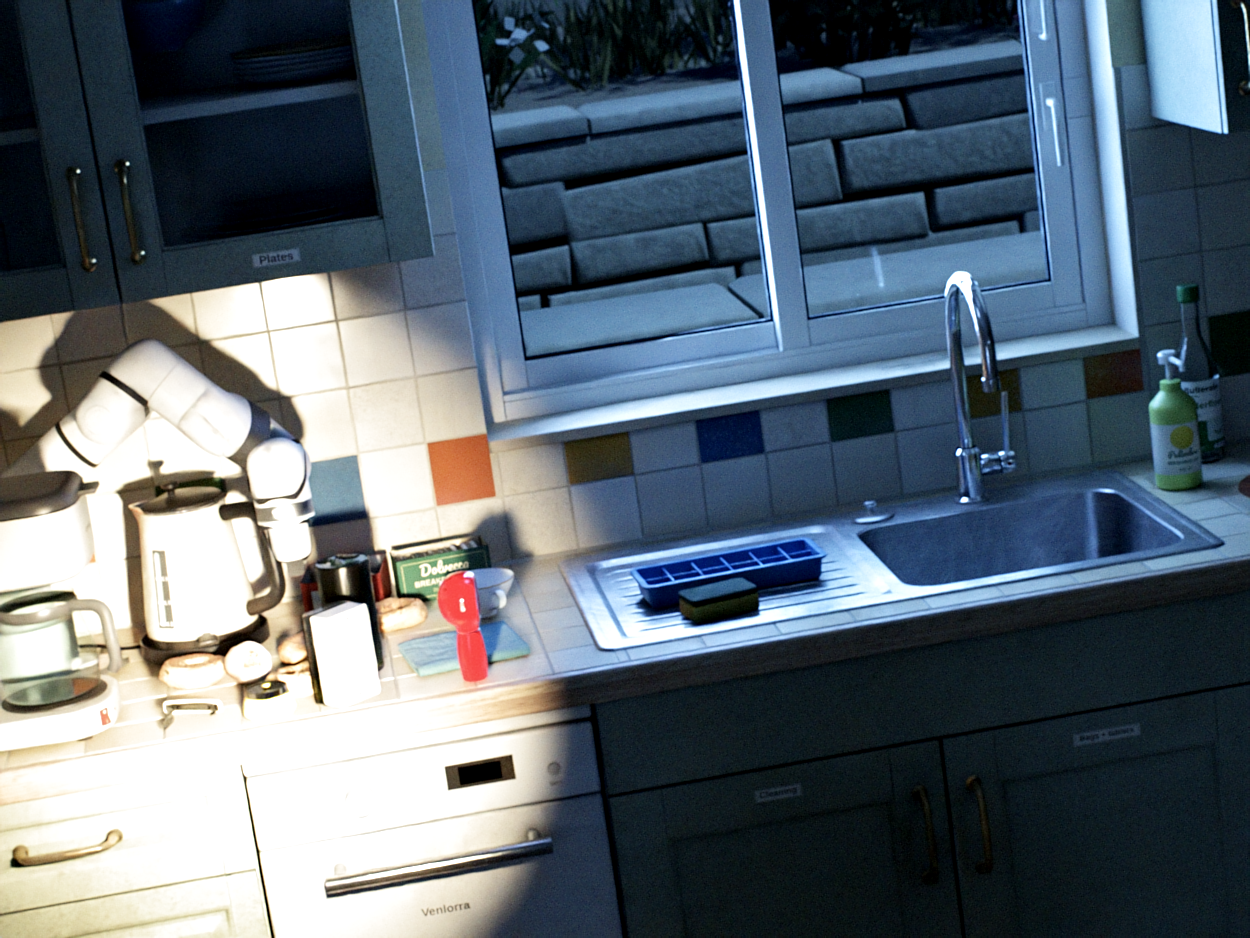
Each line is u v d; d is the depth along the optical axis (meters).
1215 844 3.723
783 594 3.741
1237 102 3.764
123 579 4.009
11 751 3.502
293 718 3.480
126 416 3.672
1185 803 3.697
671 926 3.628
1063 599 3.568
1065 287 4.257
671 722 3.569
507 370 4.194
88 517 3.547
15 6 3.513
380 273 3.969
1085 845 3.689
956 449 4.055
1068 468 4.177
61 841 3.488
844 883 3.651
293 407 3.992
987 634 3.564
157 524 3.772
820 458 4.121
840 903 3.656
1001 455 4.057
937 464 4.148
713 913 3.634
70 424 3.815
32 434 3.947
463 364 4.014
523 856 3.502
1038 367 4.139
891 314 4.228
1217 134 4.104
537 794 3.546
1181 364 3.903
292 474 3.664
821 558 3.766
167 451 3.979
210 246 3.607
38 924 3.505
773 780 3.606
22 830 3.485
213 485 3.999
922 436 4.136
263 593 4.043
